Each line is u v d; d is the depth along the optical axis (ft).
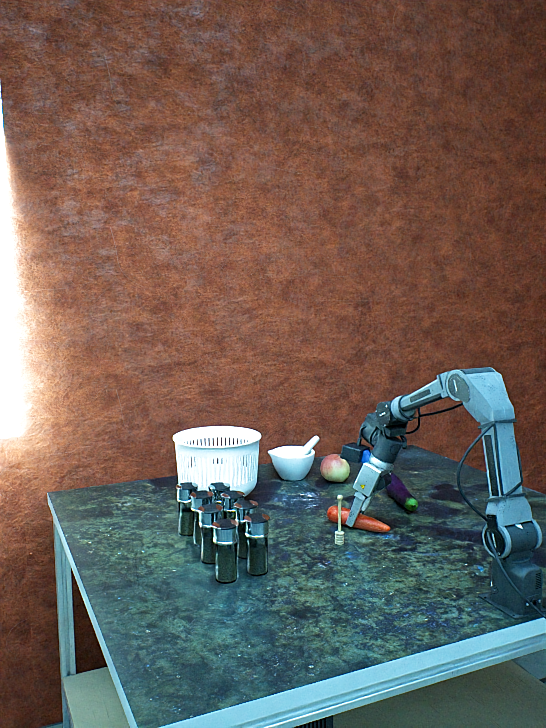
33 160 5.950
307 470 6.333
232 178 6.720
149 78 6.272
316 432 7.474
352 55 7.096
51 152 6.002
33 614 6.436
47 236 6.074
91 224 6.218
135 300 6.471
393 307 7.691
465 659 3.636
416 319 7.842
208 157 6.594
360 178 7.313
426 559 4.582
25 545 6.326
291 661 3.380
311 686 3.196
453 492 5.986
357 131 7.229
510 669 6.231
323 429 7.507
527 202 8.311
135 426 6.622
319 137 7.055
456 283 8.016
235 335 6.938
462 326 8.131
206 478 5.486
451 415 8.228
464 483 6.242
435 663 3.506
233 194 6.745
